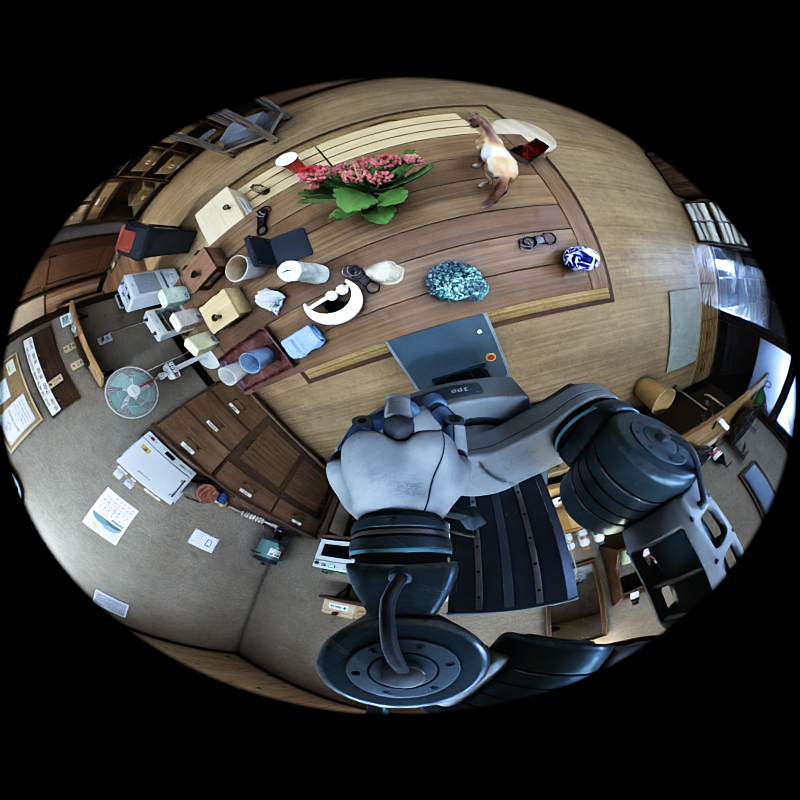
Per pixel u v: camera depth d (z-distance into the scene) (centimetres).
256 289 40.7
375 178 13.7
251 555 112.0
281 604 78.9
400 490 11.5
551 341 107.1
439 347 93.9
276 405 160.0
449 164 19.7
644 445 10.1
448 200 26.2
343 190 17.4
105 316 59.4
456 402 29.8
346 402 150.1
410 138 24.1
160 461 71.4
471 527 16.6
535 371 120.2
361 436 13.7
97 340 56.3
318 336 45.1
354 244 34.0
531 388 127.7
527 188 20.8
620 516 10.1
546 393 128.5
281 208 27.9
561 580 17.3
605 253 66.5
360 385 140.1
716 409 64.2
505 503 37.1
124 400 67.7
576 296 87.9
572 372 116.5
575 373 116.6
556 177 16.4
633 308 81.5
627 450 10.4
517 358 116.8
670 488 6.7
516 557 25.5
